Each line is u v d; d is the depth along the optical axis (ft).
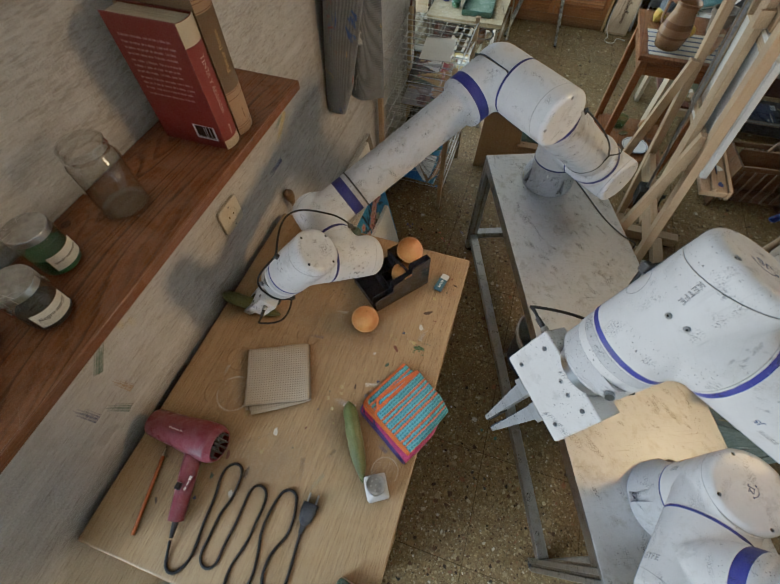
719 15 4.412
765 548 3.166
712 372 1.198
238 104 2.313
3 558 2.303
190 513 2.789
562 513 5.067
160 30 1.839
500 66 2.981
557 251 4.740
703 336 1.162
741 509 2.498
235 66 3.069
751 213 7.779
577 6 11.219
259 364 3.331
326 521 2.763
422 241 7.414
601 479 3.431
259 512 2.776
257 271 3.882
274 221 4.285
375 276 3.814
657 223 4.938
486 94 3.072
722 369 1.180
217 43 2.033
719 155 4.157
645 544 3.181
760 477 2.594
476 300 6.737
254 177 3.708
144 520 2.767
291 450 3.009
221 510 2.783
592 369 1.434
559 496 5.169
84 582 2.983
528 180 5.228
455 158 8.632
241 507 2.793
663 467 3.182
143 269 1.904
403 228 7.582
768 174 7.470
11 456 1.504
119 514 2.786
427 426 3.049
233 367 3.360
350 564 2.632
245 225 3.775
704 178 4.406
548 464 5.374
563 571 3.829
